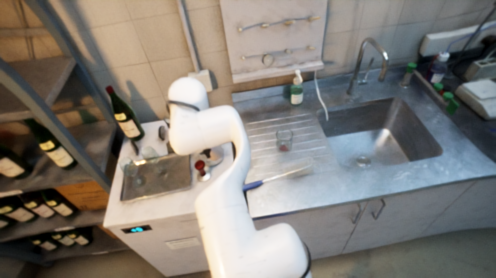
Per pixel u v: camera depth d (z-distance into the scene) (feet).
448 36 4.140
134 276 5.648
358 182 3.378
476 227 5.260
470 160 3.422
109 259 5.944
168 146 4.175
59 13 3.287
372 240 4.897
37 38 3.475
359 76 4.647
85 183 4.255
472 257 5.282
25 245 5.688
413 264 5.269
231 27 3.687
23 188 3.747
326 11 3.703
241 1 3.449
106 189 4.017
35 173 3.915
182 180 3.757
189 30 3.710
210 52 3.998
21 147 4.340
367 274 5.249
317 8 3.649
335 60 4.410
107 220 3.451
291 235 1.286
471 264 5.205
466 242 5.462
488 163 3.370
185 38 3.787
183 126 1.575
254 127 4.220
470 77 4.439
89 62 3.838
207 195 1.364
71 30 3.458
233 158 4.174
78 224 4.724
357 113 4.577
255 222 3.618
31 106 2.745
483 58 4.715
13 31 3.303
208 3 3.478
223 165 3.878
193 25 3.666
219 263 1.225
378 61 4.540
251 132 4.151
